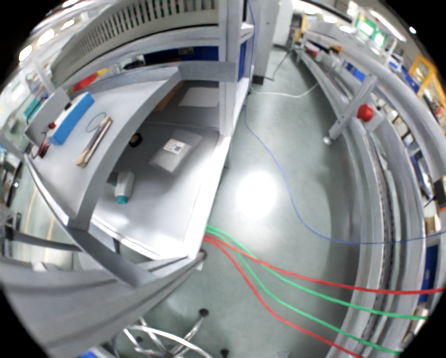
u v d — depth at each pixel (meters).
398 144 0.242
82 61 0.210
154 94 0.218
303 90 1.180
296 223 0.628
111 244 0.535
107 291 0.055
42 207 0.591
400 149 0.233
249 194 0.689
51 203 0.107
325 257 0.547
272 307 0.463
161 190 0.384
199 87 0.612
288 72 1.394
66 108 0.199
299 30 1.223
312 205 0.664
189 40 0.188
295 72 1.431
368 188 0.433
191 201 0.373
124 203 0.357
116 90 0.293
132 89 0.278
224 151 0.444
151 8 0.116
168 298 0.479
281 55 1.849
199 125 0.489
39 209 0.576
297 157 0.786
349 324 0.212
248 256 0.549
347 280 0.471
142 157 0.432
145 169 0.413
